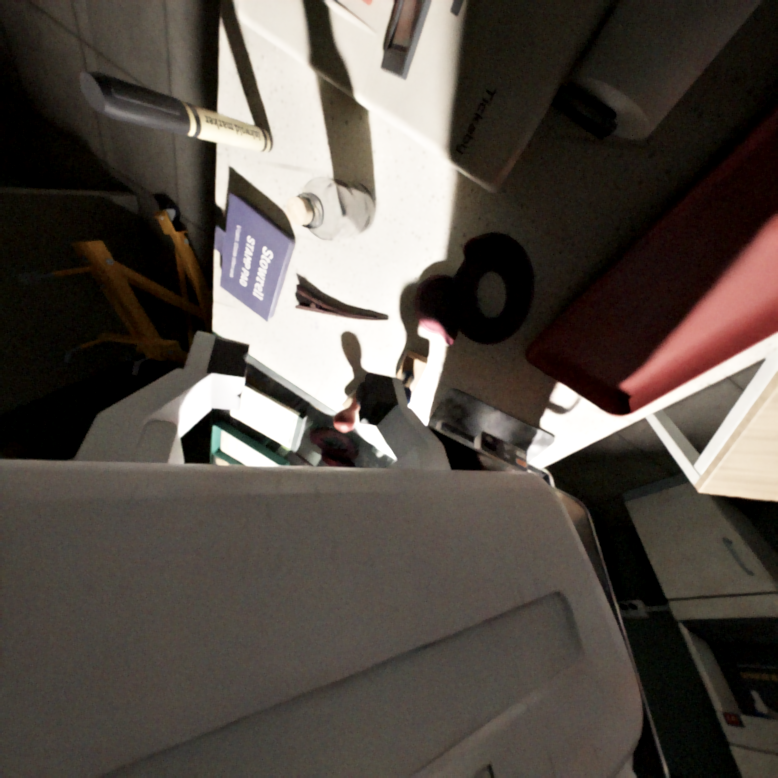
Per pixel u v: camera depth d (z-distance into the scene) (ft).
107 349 5.380
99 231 4.130
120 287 3.570
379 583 0.179
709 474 1.402
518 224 0.697
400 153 0.690
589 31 0.408
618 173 0.590
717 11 0.342
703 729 3.279
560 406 0.960
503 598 0.221
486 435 0.920
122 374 6.232
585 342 0.799
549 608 0.249
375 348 1.070
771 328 0.614
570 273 0.723
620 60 0.387
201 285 4.686
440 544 0.219
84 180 4.462
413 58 0.478
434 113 0.502
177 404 0.212
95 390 5.866
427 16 0.445
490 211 0.700
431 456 0.306
